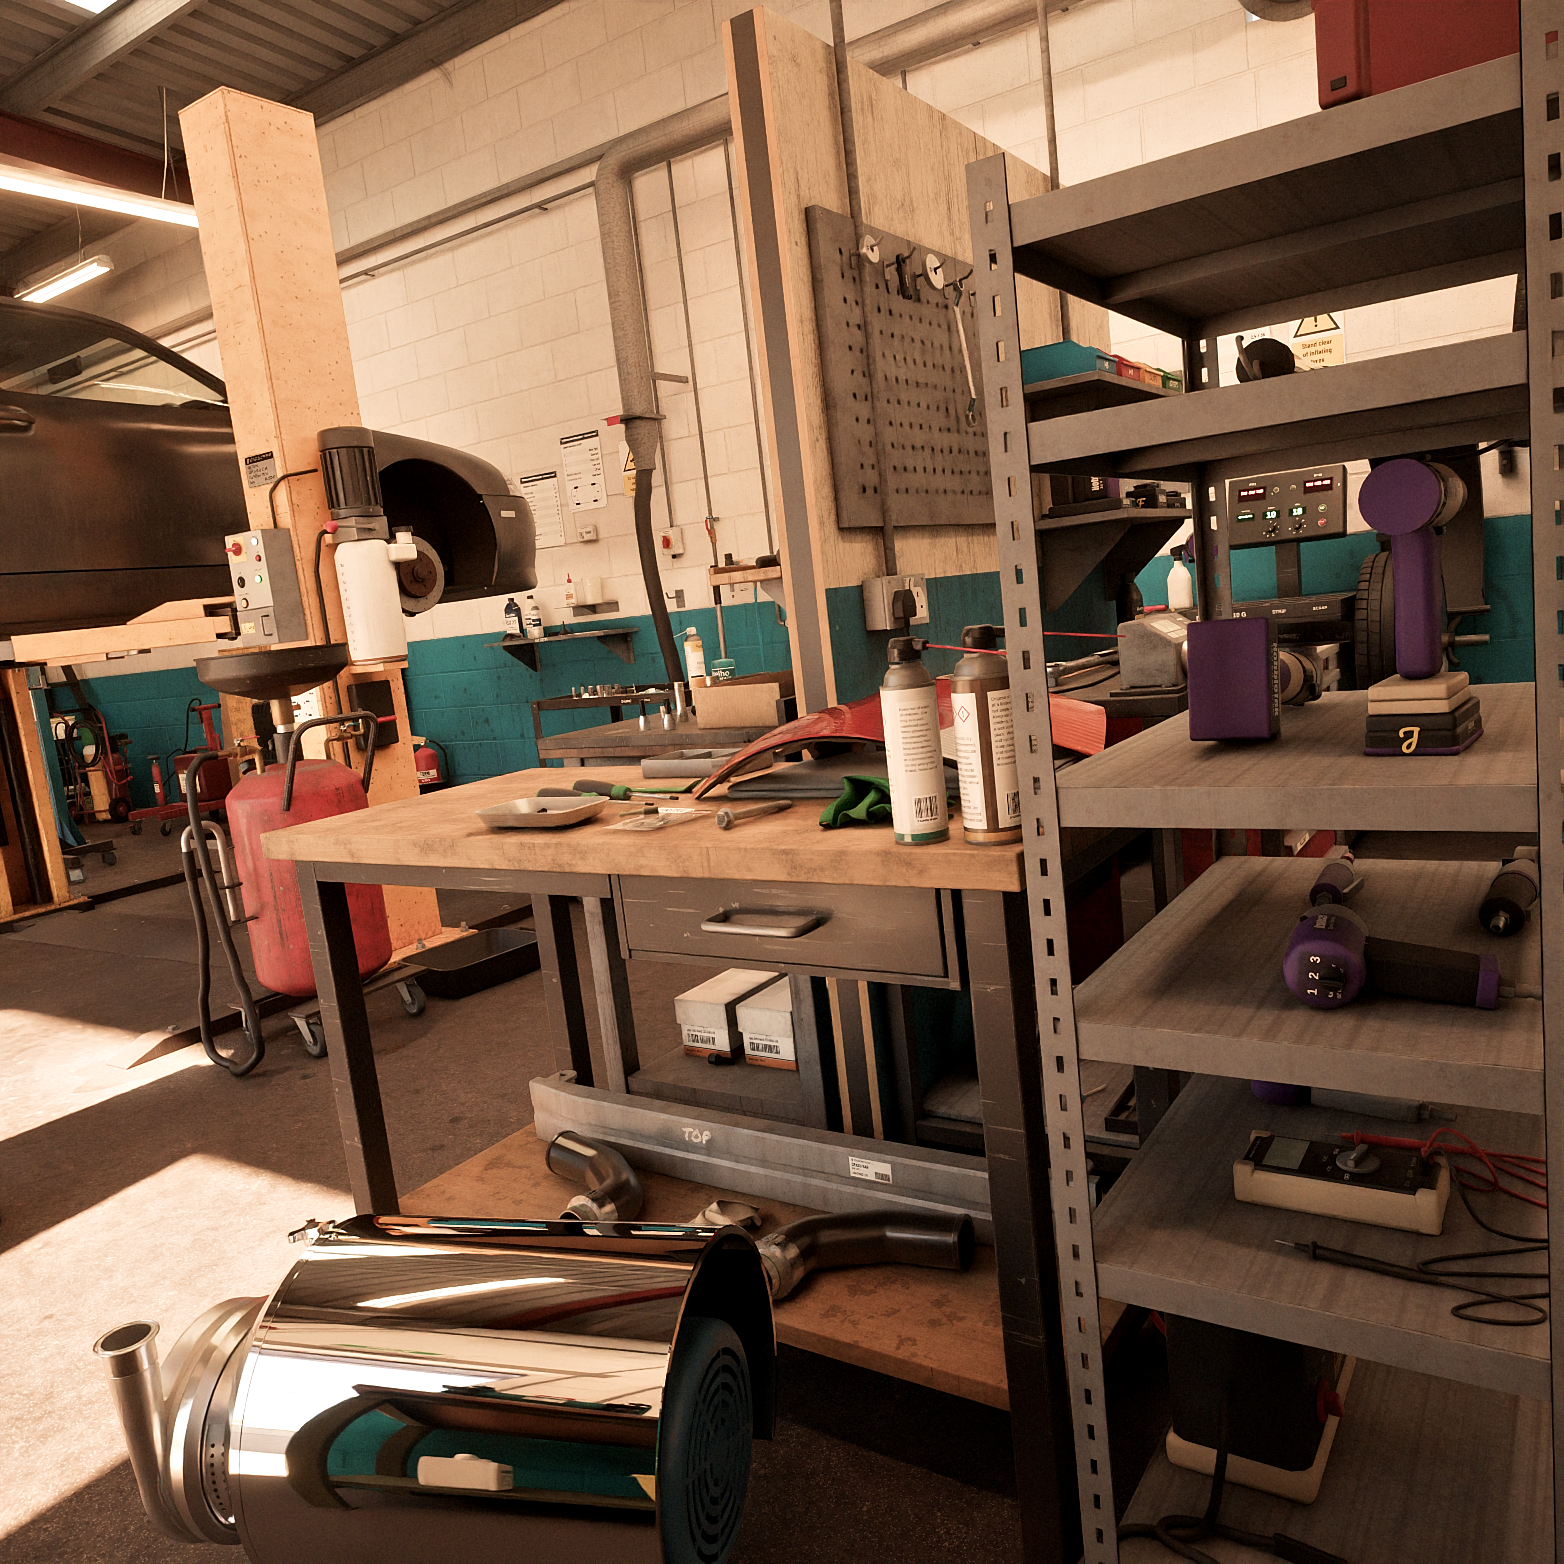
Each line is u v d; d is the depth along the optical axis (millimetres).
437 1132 2783
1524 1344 971
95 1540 1589
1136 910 1632
